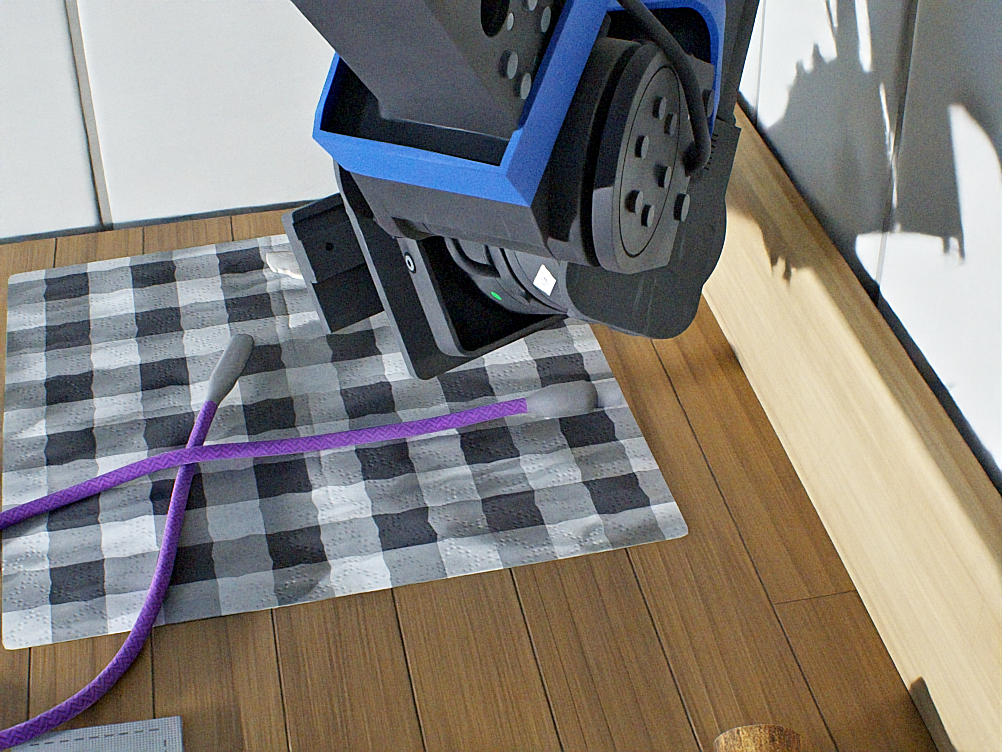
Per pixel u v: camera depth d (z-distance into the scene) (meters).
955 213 0.507
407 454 0.648
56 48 0.744
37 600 0.580
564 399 0.657
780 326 0.631
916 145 0.530
